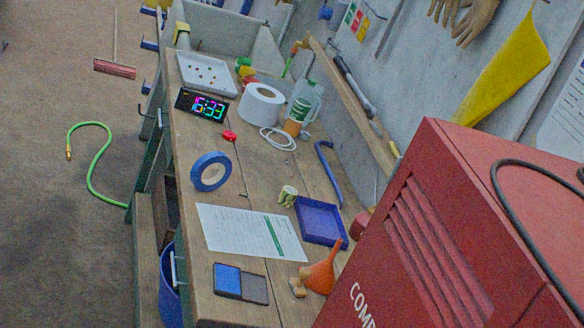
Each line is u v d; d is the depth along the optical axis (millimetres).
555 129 1526
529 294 856
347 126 2592
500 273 920
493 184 1031
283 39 3532
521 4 1690
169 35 3441
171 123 2322
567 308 796
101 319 2595
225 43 3777
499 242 937
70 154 3445
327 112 2798
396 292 1160
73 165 3411
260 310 1637
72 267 2779
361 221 2058
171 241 2722
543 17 1597
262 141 2422
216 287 1628
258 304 1654
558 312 799
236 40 3780
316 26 3126
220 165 2164
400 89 2206
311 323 1667
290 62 3036
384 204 1266
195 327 1544
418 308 1087
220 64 2866
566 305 802
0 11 4660
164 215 2774
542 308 827
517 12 1700
